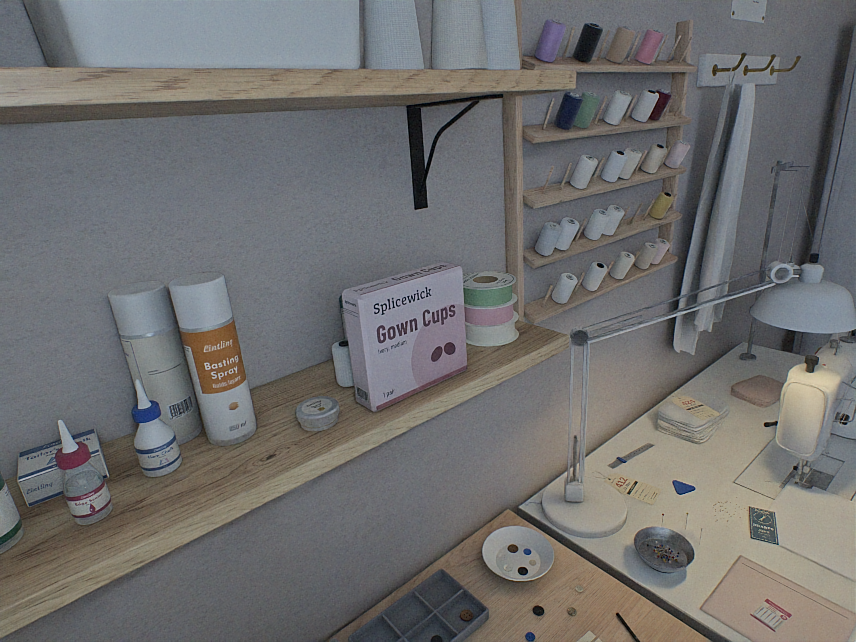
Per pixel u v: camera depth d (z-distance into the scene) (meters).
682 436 1.263
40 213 0.491
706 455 1.205
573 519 1.018
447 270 0.610
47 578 0.394
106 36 0.346
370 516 0.860
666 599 0.860
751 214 1.631
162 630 0.667
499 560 0.956
